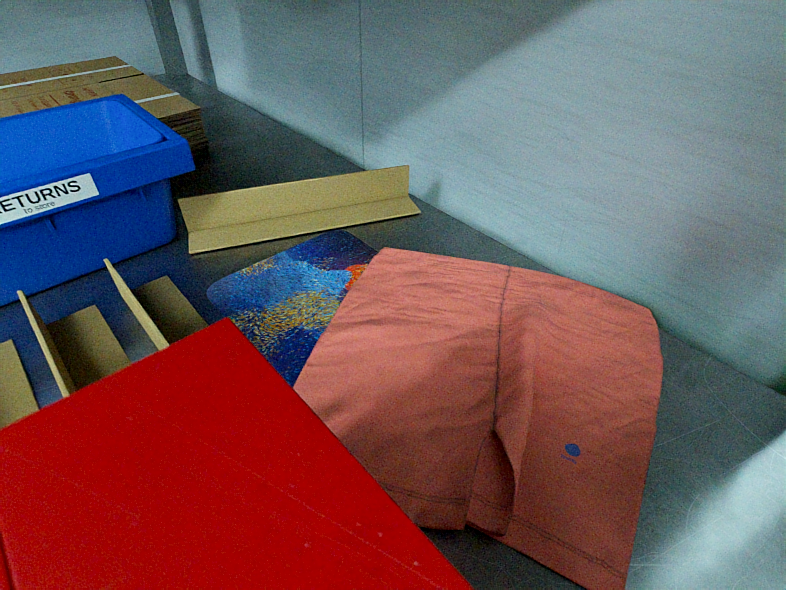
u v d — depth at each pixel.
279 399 0.147
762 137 0.403
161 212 0.531
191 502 0.122
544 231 0.621
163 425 0.140
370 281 0.512
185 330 0.450
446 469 0.346
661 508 0.329
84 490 0.124
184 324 0.456
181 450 0.134
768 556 0.306
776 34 0.368
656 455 0.360
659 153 0.471
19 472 0.128
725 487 0.341
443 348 0.438
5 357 0.421
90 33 1.028
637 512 0.325
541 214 0.612
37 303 0.482
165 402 0.146
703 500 0.334
